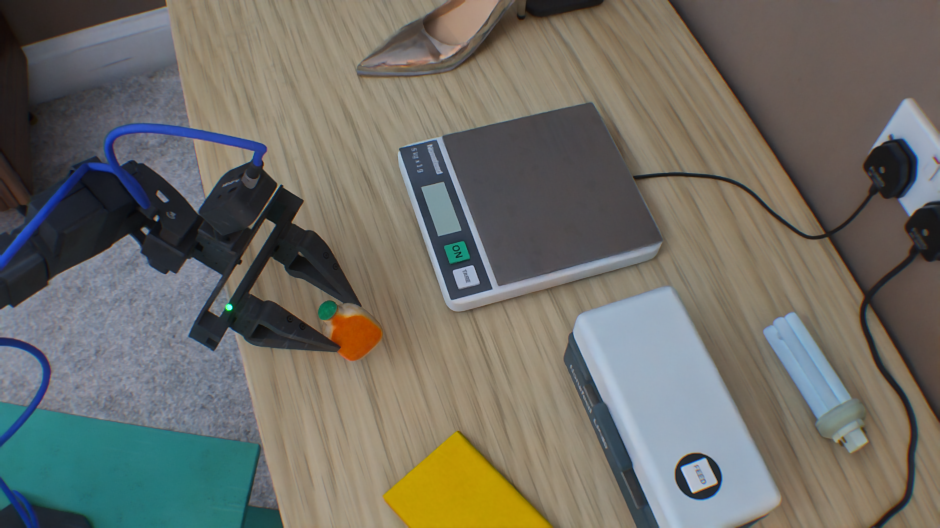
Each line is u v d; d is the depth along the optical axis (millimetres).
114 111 1894
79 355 1569
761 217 852
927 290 736
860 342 777
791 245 834
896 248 766
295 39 976
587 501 697
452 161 844
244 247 654
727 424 631
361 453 717
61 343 1582
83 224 570
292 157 884
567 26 993
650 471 615
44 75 1847
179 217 634
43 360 625
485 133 863
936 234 666
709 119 920
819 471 710
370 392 747
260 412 735
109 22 1813
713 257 826
